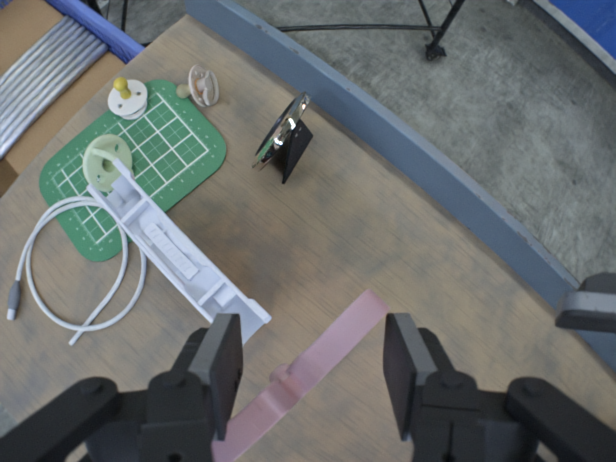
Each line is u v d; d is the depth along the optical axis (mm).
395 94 1563
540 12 1797
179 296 374
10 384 336
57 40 729
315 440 356
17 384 337
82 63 720
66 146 392
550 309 405
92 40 739
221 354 104
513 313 400
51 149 393
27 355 345
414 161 388
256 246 391
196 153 403
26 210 376
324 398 366
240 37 414
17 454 59
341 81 371
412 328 116
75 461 327
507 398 81
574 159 1597
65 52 724
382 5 1668
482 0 1755
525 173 1548
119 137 371
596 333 370
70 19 744
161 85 416
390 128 372
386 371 127
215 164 402
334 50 1583
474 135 1559
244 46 425
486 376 383
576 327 106
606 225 1544
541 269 368
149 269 377
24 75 707
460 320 394
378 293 392
